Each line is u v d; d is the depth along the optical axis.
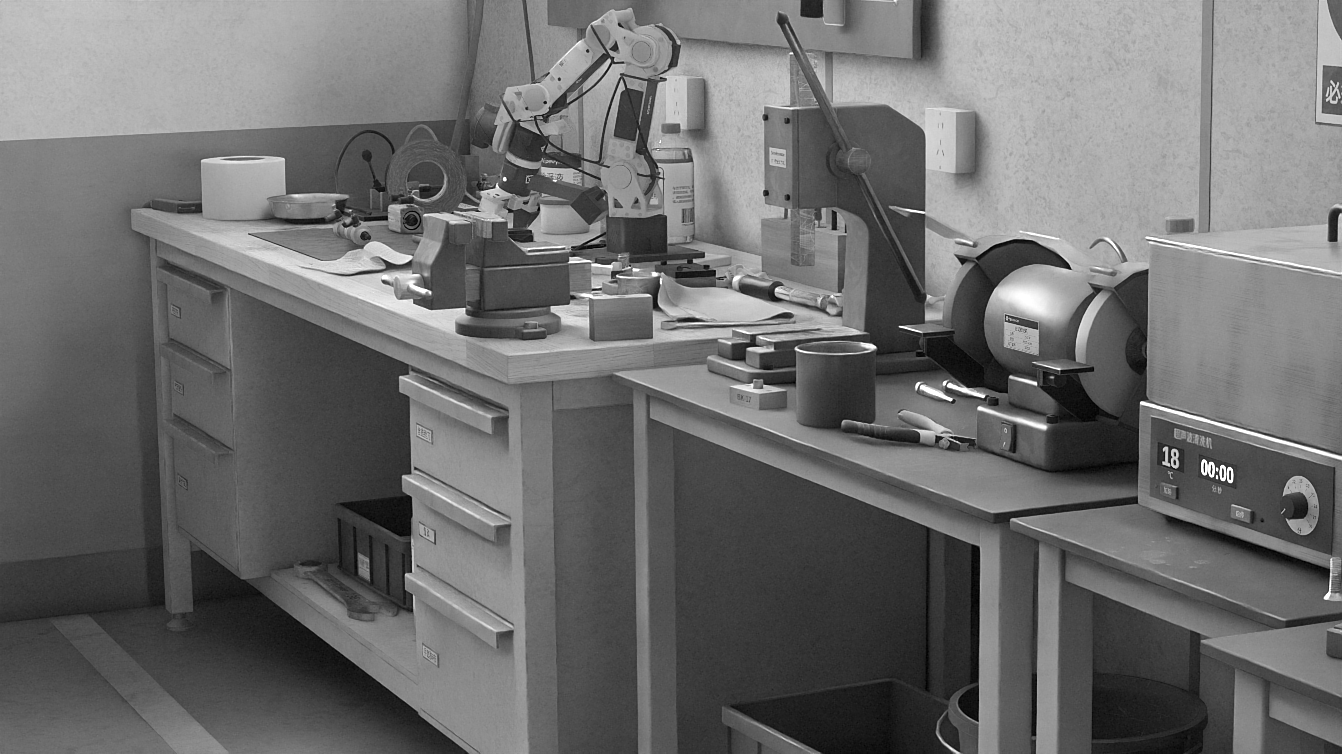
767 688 3.933
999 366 3.105
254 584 5.188
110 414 5.607
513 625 3.814
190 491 5.338
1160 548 2.588
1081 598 2.698
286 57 5.647
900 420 3.237
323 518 5.112
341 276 4.389
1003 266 3.088
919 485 2.881
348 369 5.089
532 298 3.779
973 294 3.092
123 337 5.594
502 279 3.757
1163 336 2.647
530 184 4.503
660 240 4.434
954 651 3.997
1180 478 2.638
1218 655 2.245
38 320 5.519
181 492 5.402
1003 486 2.868
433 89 5.786
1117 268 2.867
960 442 3.082
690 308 3.938
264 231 5.007
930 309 3.968
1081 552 2.608
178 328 5.322
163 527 5.488
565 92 4.446
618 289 4.012
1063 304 2.923
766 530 3.894
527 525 3.693
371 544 4.899
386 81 5.741
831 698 3.681
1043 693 2.728
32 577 5.587
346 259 4.515
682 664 3.871
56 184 5.493
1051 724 2.719
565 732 3.813
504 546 3.808
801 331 3.582
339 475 5.112
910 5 4.049
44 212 5.492
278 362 5.033
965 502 2.798
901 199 3.567
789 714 3.655
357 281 4.328
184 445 5.352
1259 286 2.503
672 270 4.198
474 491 3.899
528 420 3.672
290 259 4.607
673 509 3.591
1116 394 2.866
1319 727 2.172
